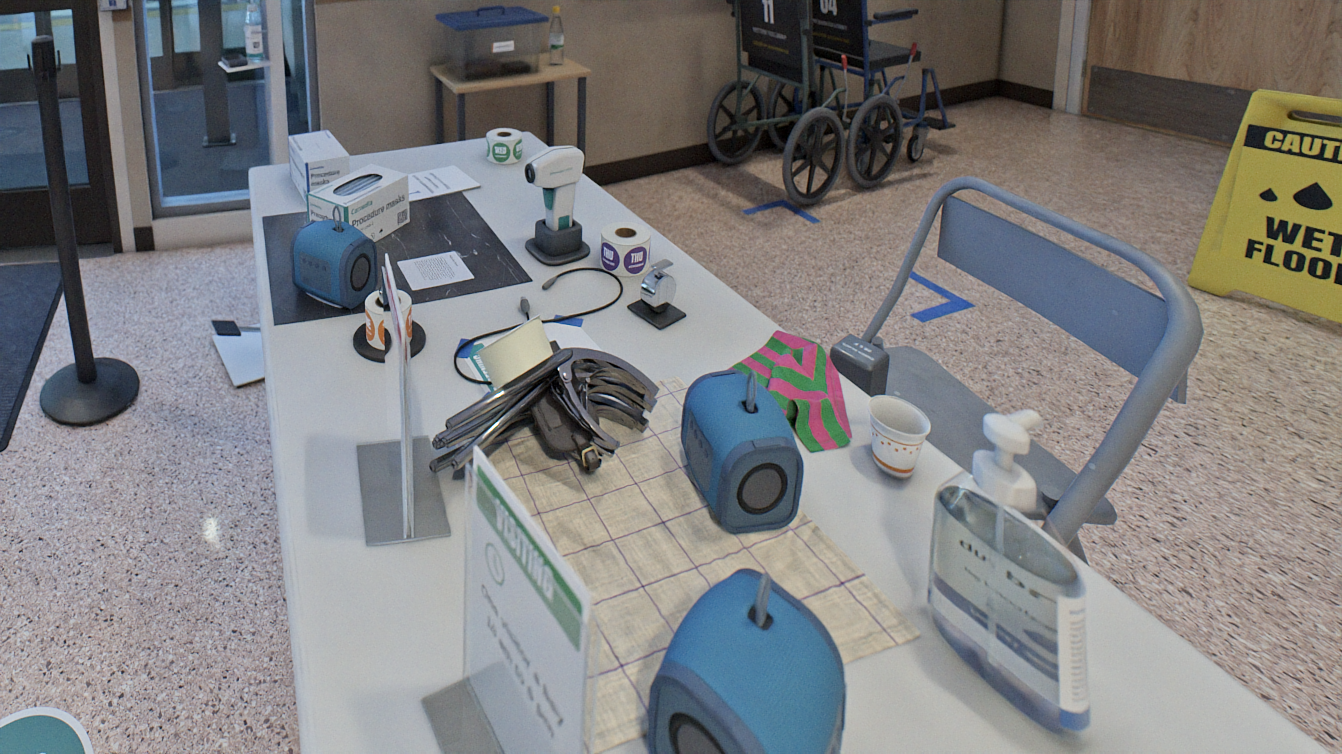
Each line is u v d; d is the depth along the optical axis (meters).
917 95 3.812
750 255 2.582
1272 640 1.209
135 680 1.185
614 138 3.412
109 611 1.329
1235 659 1.174
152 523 1.578
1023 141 3.249
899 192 2.879
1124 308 0.908
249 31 2.175
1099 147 3.119
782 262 2.490
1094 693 0.472
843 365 1.103
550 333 0.979
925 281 2.199
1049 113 3.594
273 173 1.679
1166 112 3.231
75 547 1.491
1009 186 2.796
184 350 2.322
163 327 2.462
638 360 0.890
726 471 0.588
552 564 0.372
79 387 2.028
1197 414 1.629
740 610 0.428
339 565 0.623
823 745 0.375
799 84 2.922
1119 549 1.313
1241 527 1.381
